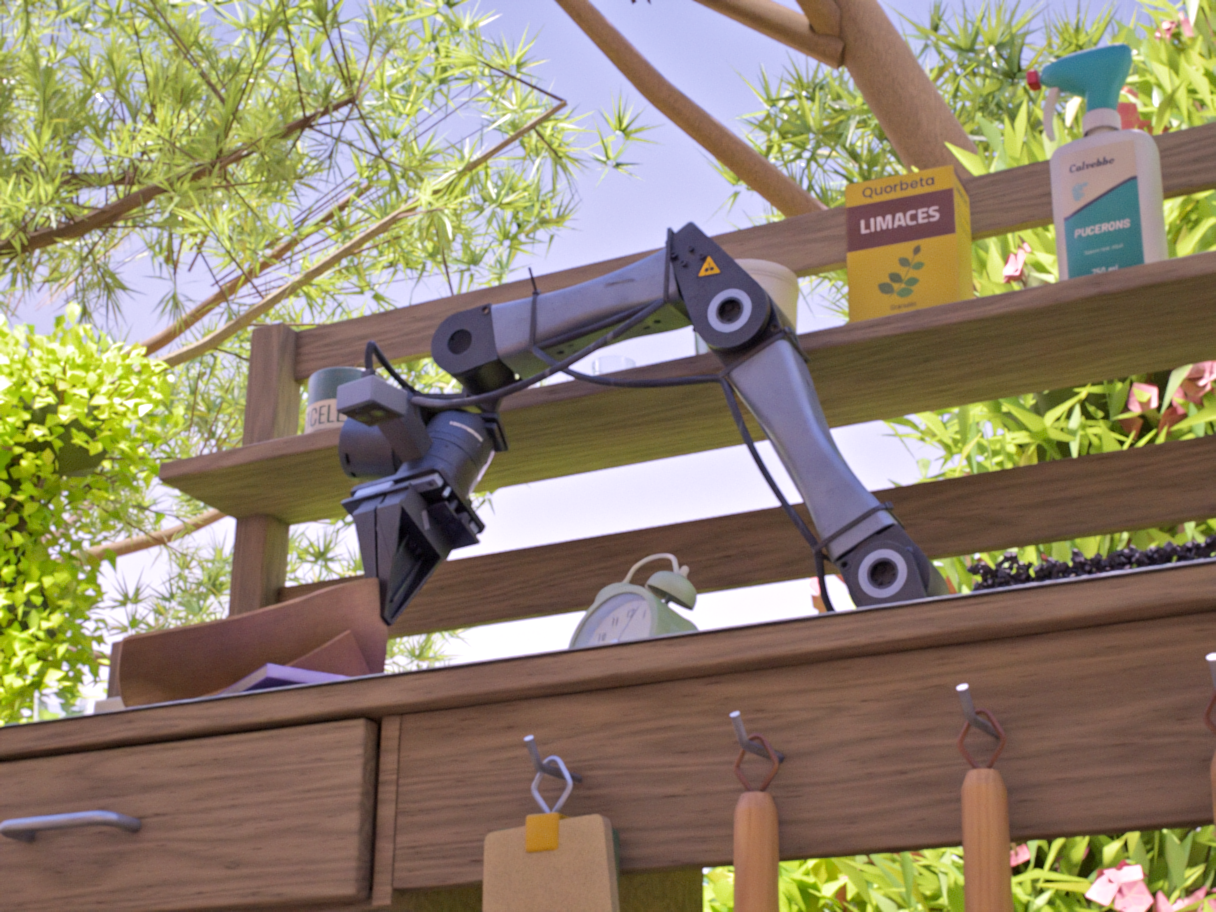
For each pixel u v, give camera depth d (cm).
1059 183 180.9
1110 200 177.6
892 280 185.5
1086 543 242.0
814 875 252.3
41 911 152.1
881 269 186.3
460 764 140.9
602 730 136.6
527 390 193.9
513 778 138.6
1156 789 118.1
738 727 125.0
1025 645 124.7
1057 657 123.5
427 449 178.2
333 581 217.2
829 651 128.9
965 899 116.9
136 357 375.7
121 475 382.5
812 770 128.6
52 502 371.7
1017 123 276.1
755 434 198.1
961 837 122.7
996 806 117.8
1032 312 172.8
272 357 227.8
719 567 195.9
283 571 221.8
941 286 183.3
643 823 132.9
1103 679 121.7
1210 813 116.3
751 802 124.8
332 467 208.1
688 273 174.3
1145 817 117.9
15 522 367.5
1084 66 184.8
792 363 169.2
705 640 132.6
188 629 163.0
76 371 364.5
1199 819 116.5
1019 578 130.8
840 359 182.1
